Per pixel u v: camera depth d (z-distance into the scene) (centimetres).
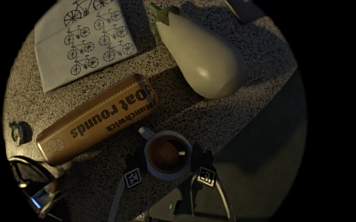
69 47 21.0
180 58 17.0
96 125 16.8
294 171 94.0
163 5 21.1
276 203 96.8
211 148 22.4
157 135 16.9
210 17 20.8
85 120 16.8
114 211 10.8
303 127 91.0
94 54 20.7
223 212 99.5
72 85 22.9
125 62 22.1
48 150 17.4
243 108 21.7
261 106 21.5
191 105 22.1
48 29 21.4
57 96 23.1
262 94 21.3
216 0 20.5
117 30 20.0
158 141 18.4
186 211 100.9
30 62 23.0
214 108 21.9
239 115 21.8
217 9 20.6
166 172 18.4
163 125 22.6
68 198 24.6
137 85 16.2
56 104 23.3
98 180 23.9
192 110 22.1
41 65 21.1
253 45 20.8
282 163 94.2
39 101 23.4
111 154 23.4
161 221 85.6
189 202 100.2
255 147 94.6
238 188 97.5
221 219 100.1
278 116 91.9
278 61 20.7
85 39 20.9
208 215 100.3
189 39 15.5
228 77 14.1
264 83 21.2
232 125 22.0
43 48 21.0
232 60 13.8
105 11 19.8
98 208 24.4
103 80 22.5
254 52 20.9
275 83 21.0
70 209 24.8
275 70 20.9
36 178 24.6
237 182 97.2
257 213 98.3
